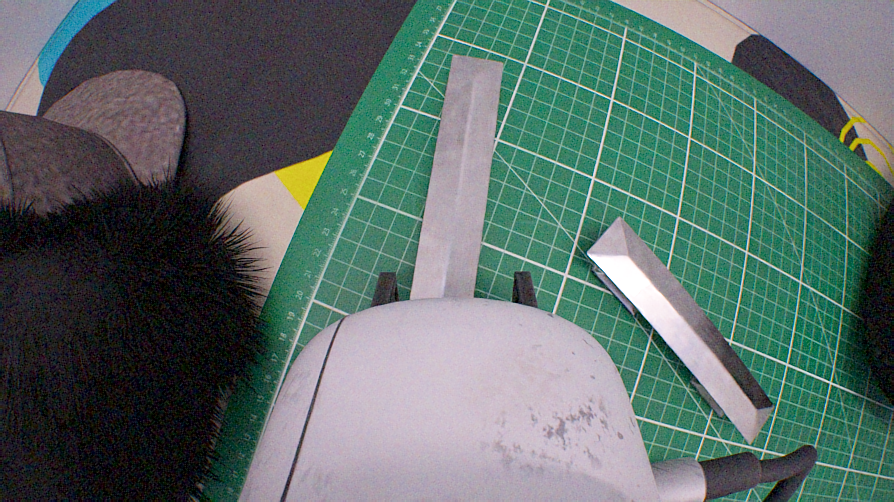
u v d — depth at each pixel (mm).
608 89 189
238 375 129
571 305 166
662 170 181
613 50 194
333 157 175
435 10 194
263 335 148
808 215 182
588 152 181
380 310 73
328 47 190
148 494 85
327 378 61
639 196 177
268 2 196
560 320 73
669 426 157
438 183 151
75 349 74
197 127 179
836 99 207
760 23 203
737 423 137
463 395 53
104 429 78
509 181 176
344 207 171
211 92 183
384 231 169
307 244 167
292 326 160
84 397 74
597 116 185
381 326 68
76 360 73
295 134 179
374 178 174
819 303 171
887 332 133
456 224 146
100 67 186
